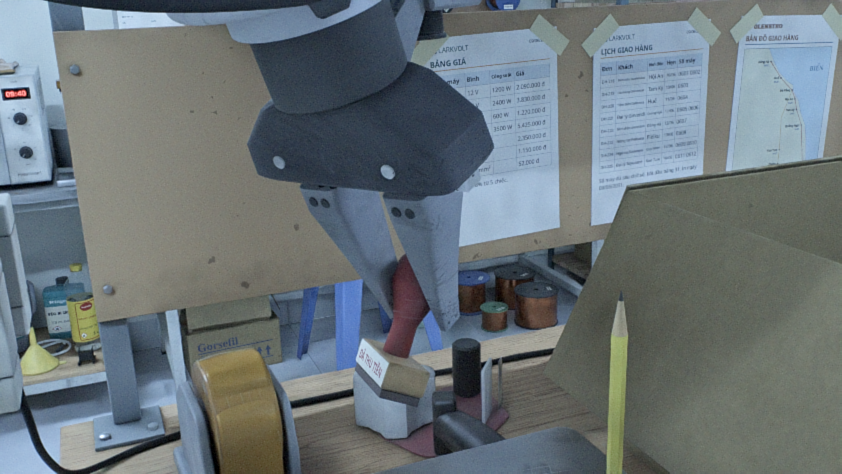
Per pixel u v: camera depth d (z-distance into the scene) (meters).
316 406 0.800
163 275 0.742
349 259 0.361
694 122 0.922
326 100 0.289
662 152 0.915
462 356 0.785
